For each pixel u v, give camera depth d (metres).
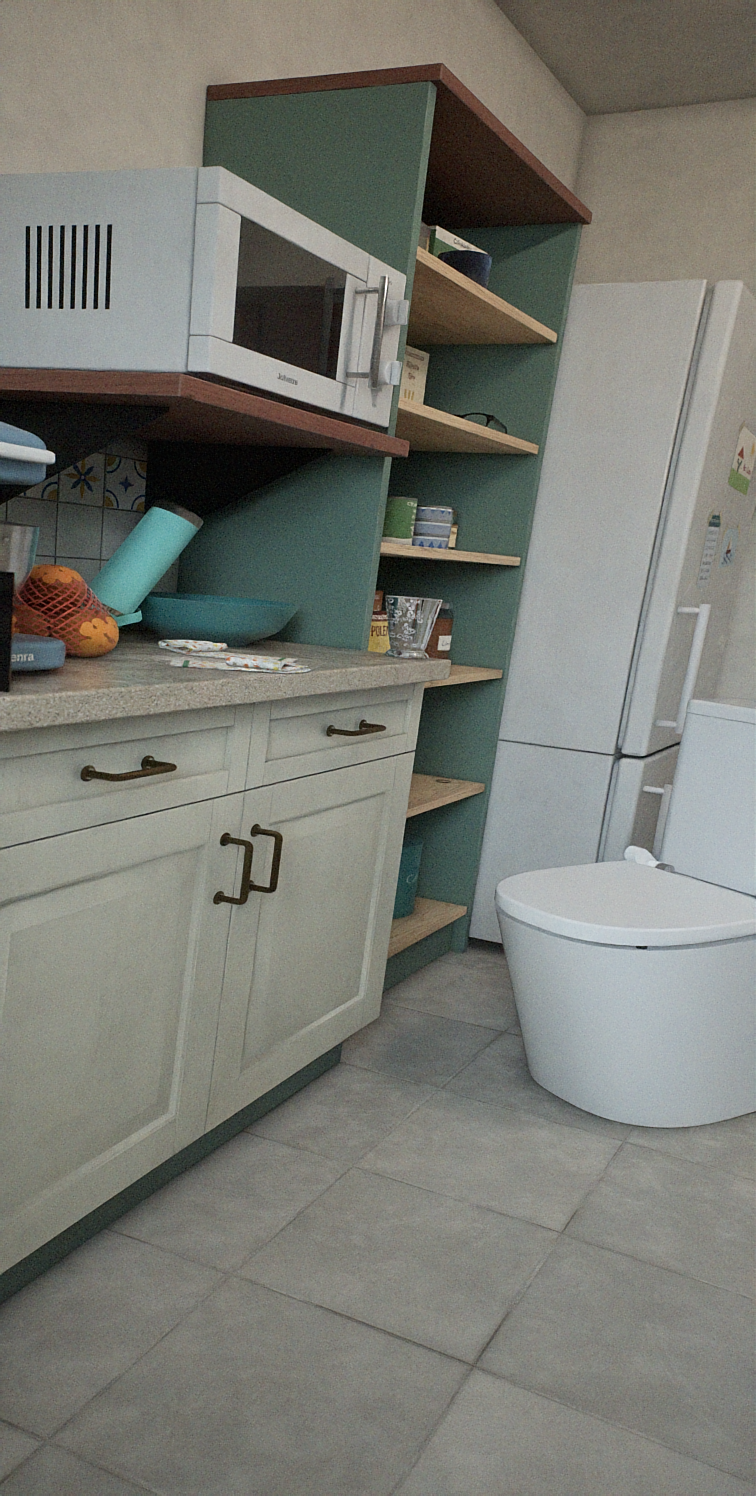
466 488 2.577
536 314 2.464
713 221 3.174
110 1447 1.239
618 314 2.438
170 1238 1.571
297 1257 1.550
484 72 2.733
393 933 2.486
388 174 1.851
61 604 1.452
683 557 2.457
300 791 1.649
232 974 1.595
